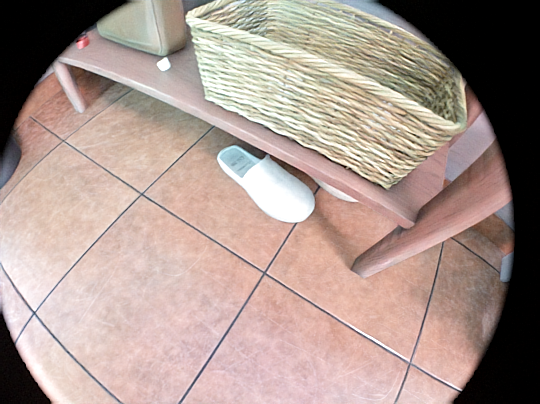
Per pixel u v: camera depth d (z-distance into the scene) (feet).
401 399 1.198
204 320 1.340
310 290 1.456
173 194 1.694
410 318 1.411
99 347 1.228
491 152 0.582
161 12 1.107
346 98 0.754
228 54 0.858
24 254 1.416
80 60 1.372
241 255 1.526
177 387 1.178
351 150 0.935
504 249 1.645
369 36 1.081
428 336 1.364
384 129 0.763
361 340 1.341
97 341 1.240
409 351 1.321
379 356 1.304
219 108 1.169
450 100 0.836
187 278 1.438
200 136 1.961
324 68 0.695
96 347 1.226
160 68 1.287
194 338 1.294
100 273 1.411
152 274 1.434
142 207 1.632
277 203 1.545
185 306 1.366
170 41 1.278
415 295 1.479
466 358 1.299
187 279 1.436
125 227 1.558
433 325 1.396
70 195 1.639
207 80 1.050
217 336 1.308
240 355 1.272
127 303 1.348
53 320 1.260
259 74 0.865
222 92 1.058
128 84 1.298
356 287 1.482
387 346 1.331
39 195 1.623
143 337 1.274
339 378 1.245
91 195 1.649
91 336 1.248
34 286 1.333
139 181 1.726
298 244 1.587
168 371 1.209
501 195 0.581
